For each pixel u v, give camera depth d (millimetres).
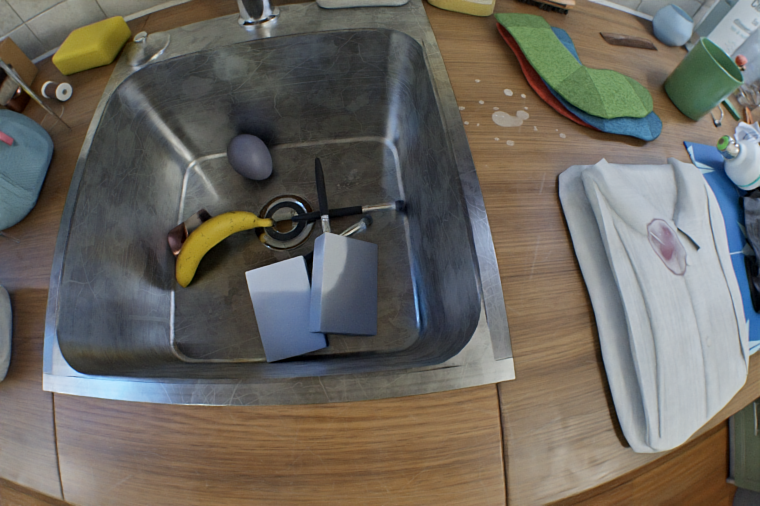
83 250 260
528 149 272
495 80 298
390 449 200
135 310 335
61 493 170
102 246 289
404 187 462
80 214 257
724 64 245
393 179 474
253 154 425
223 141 460
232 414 204
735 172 252
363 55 351
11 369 199
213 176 473
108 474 182
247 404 205
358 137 492
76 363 220
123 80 299
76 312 242
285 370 268
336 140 492
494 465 196
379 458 198
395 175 476
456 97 288
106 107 289
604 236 224
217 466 192
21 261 232
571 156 272
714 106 266
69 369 204
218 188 467
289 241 443
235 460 194
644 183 241
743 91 339
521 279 236
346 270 381
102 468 183
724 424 954
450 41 315
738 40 272
